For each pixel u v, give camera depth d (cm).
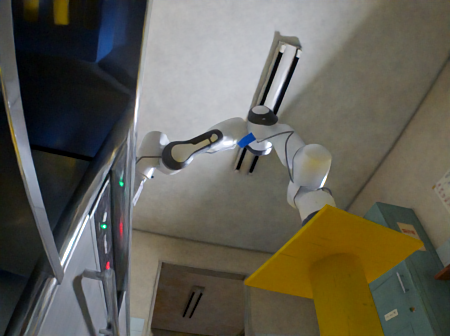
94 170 47.6
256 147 116.1
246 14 177.0
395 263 66.2
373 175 261.9
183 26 183.1
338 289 56.0
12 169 20.8
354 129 231.4
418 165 204.9
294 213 300.7
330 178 267.6
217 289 416.2
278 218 306.3
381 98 211.4
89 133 53.4
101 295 70.5
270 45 190.1
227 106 222.3
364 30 178.5
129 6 38.5
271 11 175.0
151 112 227.1
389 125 227.0
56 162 54.0
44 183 49.1
